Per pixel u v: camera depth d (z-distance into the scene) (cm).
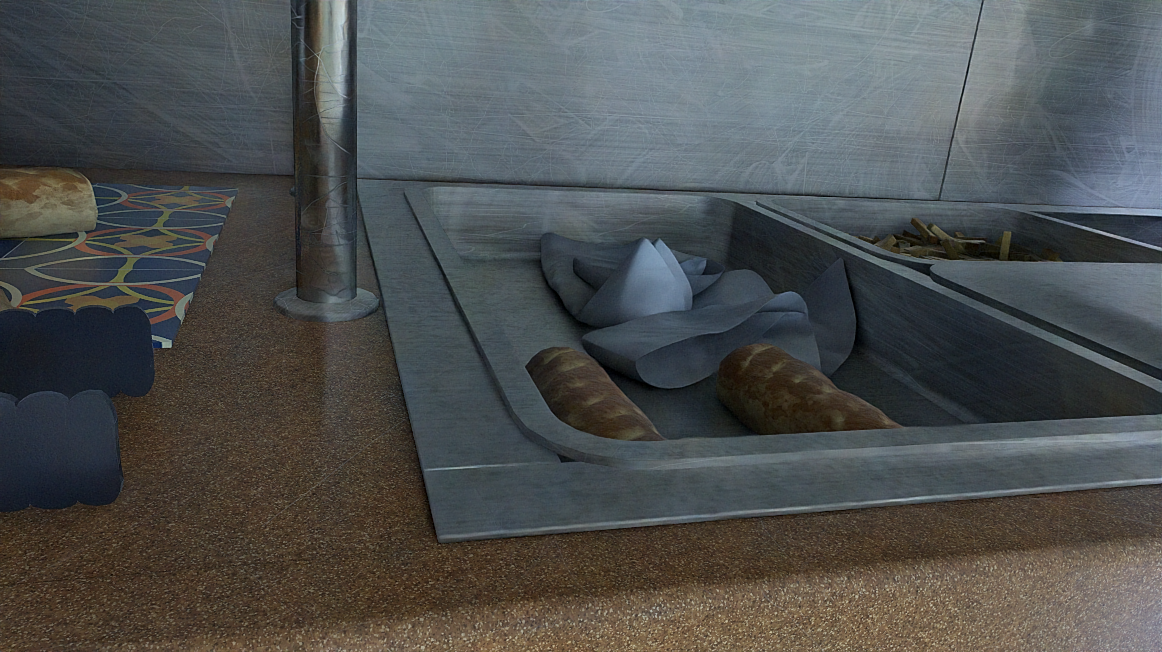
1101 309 50.7
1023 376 48.3
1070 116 99.9
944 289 55.8
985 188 100.0
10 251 47.3
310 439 30.2
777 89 88.7
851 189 95.1
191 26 72.2
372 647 21.1
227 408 31.9
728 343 56.0
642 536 26.1
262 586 22.3
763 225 76.5
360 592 22.4
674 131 87.1
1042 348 47.2
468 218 77.2
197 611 21.1
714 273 68.6
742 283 68.7
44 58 70.0
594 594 23.2
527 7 79.1
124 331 31.5
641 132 86.2
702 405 50.5
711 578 24.3
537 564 24.2
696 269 67.3
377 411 32.8
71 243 49.8
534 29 80.0
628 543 25.6
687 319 57.6
